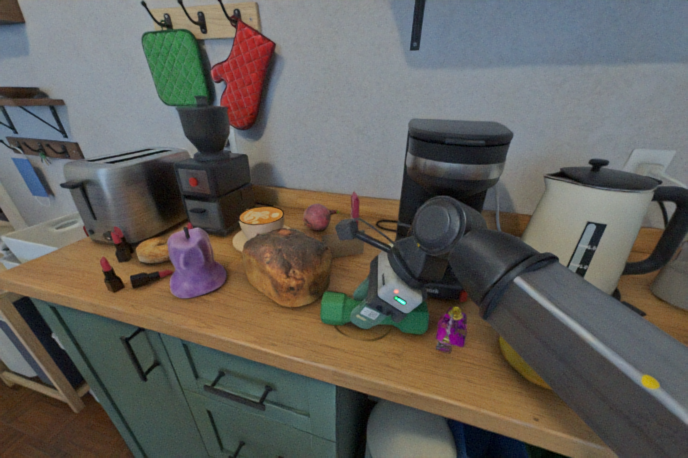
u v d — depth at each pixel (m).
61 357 1.111
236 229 0.736
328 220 0.705
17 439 1.095
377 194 0.808
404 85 0.663
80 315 0.596
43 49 0.923
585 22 0.531
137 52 0.829
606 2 0.513
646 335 0.199
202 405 0.603
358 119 0.730
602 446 0.295
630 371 0.178
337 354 0.390
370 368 0.371
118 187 0.585
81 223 0.986
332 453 0.527
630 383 0.178
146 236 0.654
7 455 1.045
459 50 0.602
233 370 0.513
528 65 0.580
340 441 0.555
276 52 0.714
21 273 0.559
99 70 0.896
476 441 0.966
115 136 1.002
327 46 0.674
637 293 0.515
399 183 0.774
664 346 0.193
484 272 0.260
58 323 0.626
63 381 1.108
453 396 0.337
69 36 0.873
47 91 0.999
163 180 0.675
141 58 0.834
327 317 0.417
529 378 0.337
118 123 0.971
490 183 0.403
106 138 1.019
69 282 0.532
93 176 0.567
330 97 0.725
